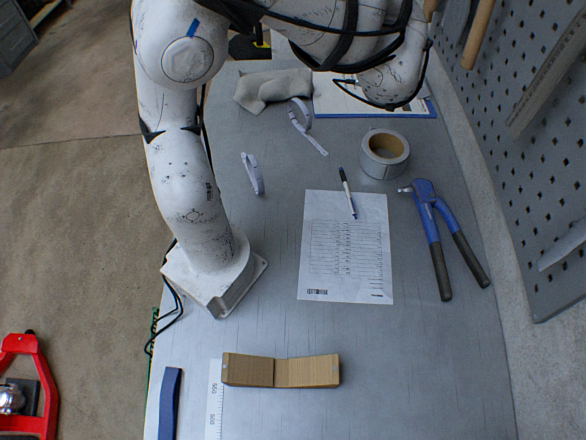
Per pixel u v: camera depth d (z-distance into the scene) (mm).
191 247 482
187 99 437
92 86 2458
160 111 429
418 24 354
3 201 1875
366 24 296
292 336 577
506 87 516
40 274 1606
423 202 684
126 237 1721
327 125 837
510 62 492
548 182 425
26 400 1232
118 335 1452
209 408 513
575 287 363
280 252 660
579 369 358
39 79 2617
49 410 1180
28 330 1390
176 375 528
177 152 416
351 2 273
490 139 591
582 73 332
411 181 715
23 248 1690
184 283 549
